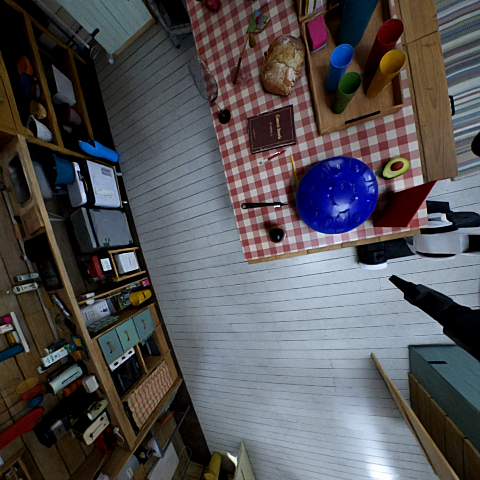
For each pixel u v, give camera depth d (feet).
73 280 5.061
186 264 5.649
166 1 3.600
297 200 1.685
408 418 3.297
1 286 3.660
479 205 3.195
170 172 5.249
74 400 4.117
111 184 5.406
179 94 4.729
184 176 5.121
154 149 5.295
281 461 5.967
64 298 3.936
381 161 1.676
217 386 6.238
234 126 2.063
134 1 3.989
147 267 6.248
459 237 1.697
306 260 4.450
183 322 6.162
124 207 6.113
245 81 1.933
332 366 4.717
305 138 1.853
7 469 3.166
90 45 5.413
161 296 6.279
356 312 4.278
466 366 3.105
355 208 1.397
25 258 3.967
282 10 1.695
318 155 1.844
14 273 3.898
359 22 1.330
